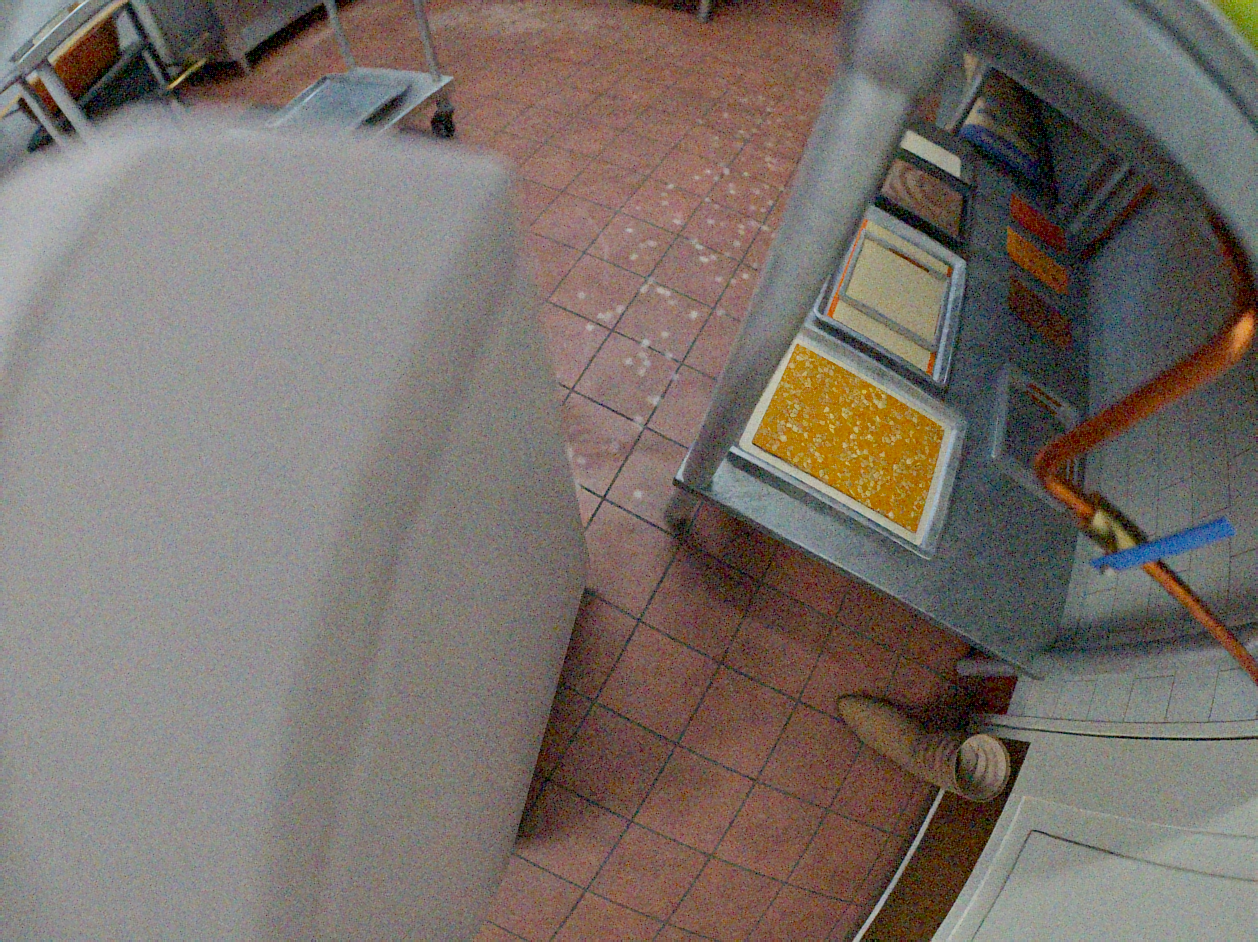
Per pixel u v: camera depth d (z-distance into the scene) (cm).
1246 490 31.7
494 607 23.2
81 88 73.4
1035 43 8.0
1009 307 79.0
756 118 124.4
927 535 64.5
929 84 13.8
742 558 86.3
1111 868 28.6
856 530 65.4
